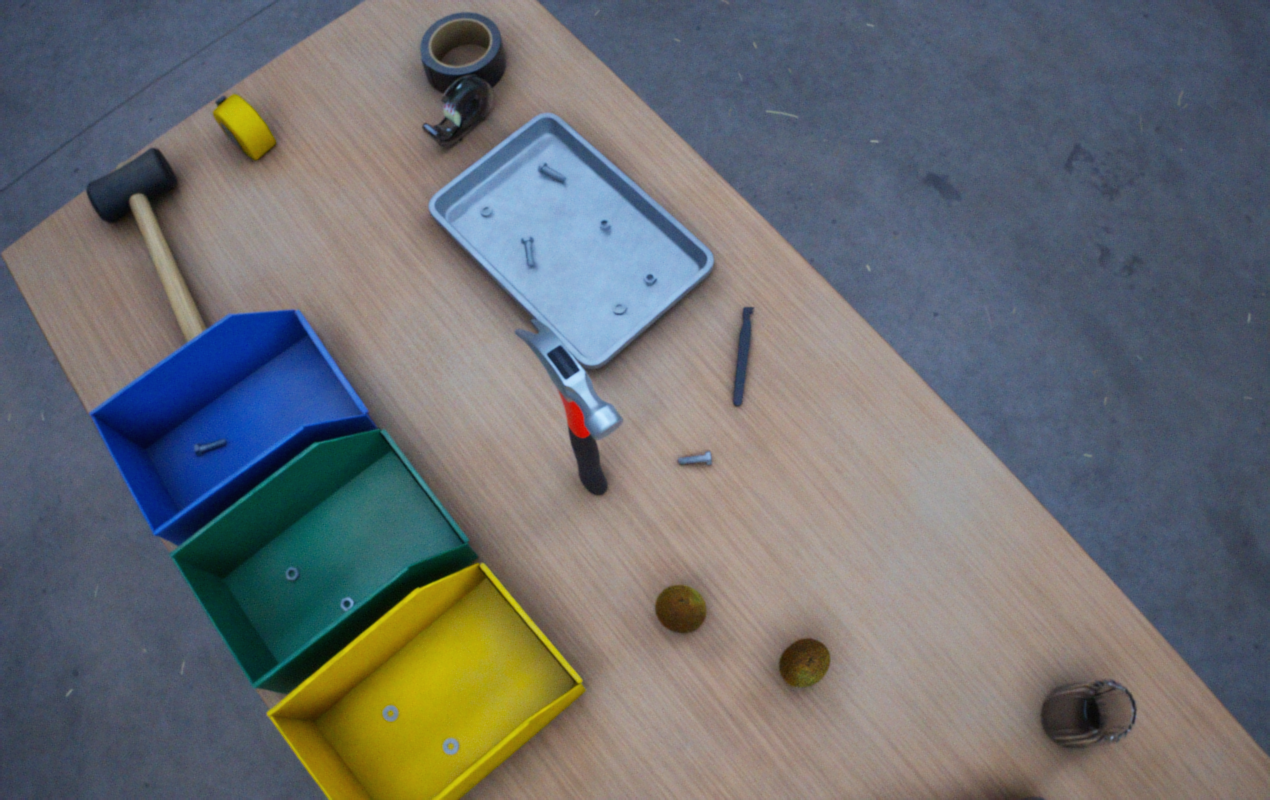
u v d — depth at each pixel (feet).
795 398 3.610
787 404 3.603
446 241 3.882
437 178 3.983
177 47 7.820
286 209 3.964
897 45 7.535
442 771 3.199
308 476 3.301
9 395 6.794
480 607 3.381
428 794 3.174
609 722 3.250
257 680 2.928
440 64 3.990
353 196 3.971
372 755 3.222
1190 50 7.479
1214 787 3.079
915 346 6.666
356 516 3.504
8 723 5.990
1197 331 6.634
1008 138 7.213
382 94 4.142
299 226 3.934
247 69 7.694
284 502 3.325
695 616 3.171
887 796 3.133
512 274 3.817
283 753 5.901
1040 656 3.263
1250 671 5.831
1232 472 6.279
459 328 3.752
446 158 4.015
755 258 3.808
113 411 3.314
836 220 7.013
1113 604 3.310
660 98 7.421
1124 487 6.278
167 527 3.111
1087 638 3.275
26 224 7.293
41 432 6.684
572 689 3.061
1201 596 6.011
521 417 3.622
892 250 6.918
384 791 3.181
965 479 3.484
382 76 4.175
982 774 3.141
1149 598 6.025
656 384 3.647
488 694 3.280
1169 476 6.290
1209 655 5.881
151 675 6.083
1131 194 7.024
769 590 3.379
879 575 3.382
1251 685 5.801
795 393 3.617
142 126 7.554
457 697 3.280
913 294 6.797
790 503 3.479
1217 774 3.093
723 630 3.339
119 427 3.407
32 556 6.375
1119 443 6.381
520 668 3.307
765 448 3.550
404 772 3.201
